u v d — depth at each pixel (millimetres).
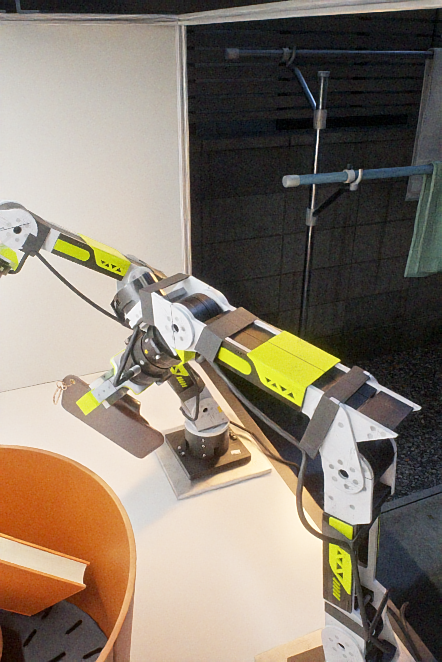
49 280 1301
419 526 2022
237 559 936
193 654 788
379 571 1849
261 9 815
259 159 2312
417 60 2415
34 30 1063
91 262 830
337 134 2383
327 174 1622
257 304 2645
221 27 2048
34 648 694
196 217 2324
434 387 2847
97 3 1862
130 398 807
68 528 703
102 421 841
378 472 538
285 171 2383
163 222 1348
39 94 1117
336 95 2347
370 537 630
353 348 3021
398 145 2540
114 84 1164
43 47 1082
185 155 1278
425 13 2328
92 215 1272
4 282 1261
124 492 1075
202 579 901
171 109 1234
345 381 544
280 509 1038
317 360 574
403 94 2466
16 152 1149
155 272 892
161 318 644
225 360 597
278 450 2233
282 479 1109
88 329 1398
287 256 2586
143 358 705
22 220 753
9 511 719
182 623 831
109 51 1131
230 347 586
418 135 2254
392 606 859
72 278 1321
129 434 835
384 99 2442
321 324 2855
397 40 2337
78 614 738
